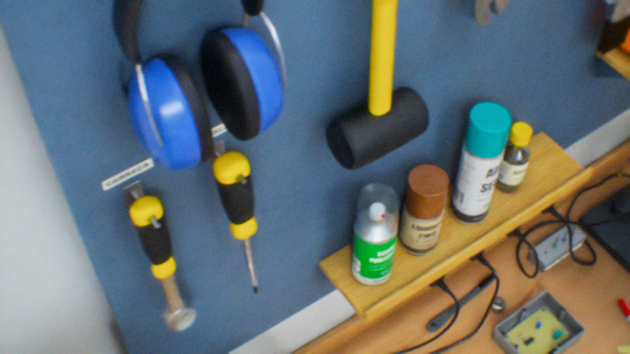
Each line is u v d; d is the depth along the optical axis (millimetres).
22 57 537
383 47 714
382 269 950
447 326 1204
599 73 1140
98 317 847
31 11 517
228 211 739
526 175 1100
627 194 1376
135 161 679
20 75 547
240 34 598
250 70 590
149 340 884
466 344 1275
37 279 745
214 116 704
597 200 1479
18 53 533
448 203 1066
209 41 599
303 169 845
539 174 1101
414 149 961
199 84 665
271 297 990
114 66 595
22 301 752
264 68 596
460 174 986
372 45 717
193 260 832
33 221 691
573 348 1267
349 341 1280
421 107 795
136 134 610
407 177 998
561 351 1248
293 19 682
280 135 781
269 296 985
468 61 903
